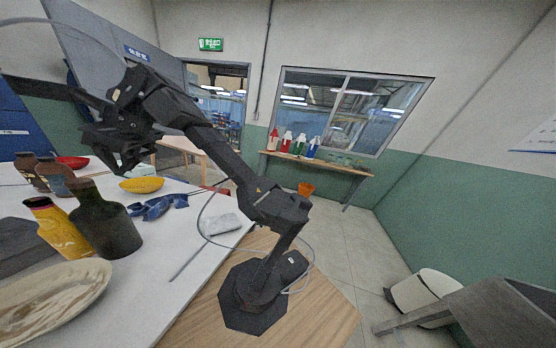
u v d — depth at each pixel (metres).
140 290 0.293
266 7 1.425
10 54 1.122
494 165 0.932
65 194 0.503
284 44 1.520
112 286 0.292
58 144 1.494
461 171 1.118
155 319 0.257
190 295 0.299
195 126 0.194
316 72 1.576
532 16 1.032
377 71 1.407
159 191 0.652
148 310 0.267
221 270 0.450
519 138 0.869
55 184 0.476
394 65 1.353
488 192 0.903
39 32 1.187
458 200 1.051
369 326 0.771
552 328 0.308
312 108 1.778
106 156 0.214
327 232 1.472
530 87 0.922
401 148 1.654
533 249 0.658
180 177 2.130
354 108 1.651
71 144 1.571
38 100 1.300
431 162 1.441
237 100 7.068
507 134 0.935
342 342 0.337
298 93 1.746
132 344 0.226
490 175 0.930
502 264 0.727
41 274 0.258
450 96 1.341
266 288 0.363
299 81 1.684
